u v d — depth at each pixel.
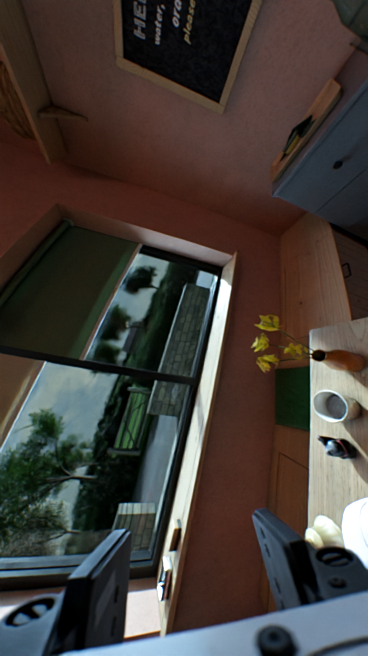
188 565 0.608
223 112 0.812
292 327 1.060
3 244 0.832
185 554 0.585
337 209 0.901
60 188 1.057
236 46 0.601
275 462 0.819
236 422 0.875
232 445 0.828
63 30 0.608
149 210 1.214
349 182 0.762
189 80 0.710
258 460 0.837
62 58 0.684
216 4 0.518
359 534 0.231
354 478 0.335
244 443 0.848
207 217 1.372
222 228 1.375
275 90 0.710
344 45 0.565
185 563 0.608
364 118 0.552
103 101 0.820
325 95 0.657
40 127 0.841
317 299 0.945
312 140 0.665
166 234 1.176
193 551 0.629
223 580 0.619
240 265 1.279
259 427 0.900
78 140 1.011
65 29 0.606
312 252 1.092
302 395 0.747
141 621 0.531
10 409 0.738
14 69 0.628
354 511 0.258
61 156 1.050
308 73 0.647
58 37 0.627
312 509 0.379
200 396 0.964
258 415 0.922
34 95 0.742
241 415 0.895
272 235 1.554
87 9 0.557
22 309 0.899
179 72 0.689
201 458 0.726
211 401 0.829
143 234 1.201
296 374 0.826
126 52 0.647
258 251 1.404
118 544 0.055
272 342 1.119
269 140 0.898
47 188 1.027
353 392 0.402
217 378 0.878
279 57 0.618
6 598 0.528
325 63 0.614
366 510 0.249
